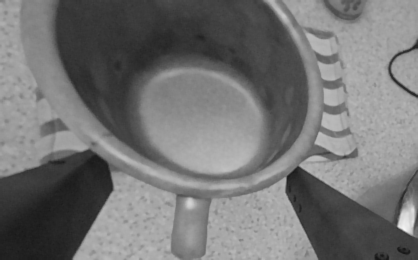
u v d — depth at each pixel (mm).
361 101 426
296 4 406
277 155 141
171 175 97
